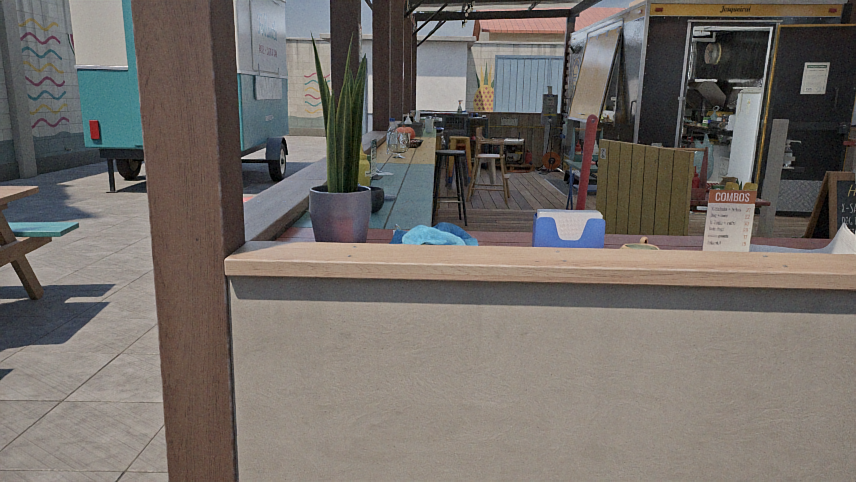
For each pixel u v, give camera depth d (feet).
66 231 13.094
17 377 9.838
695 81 32.199
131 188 28.100
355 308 4.151
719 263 4.145
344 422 4.328
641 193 9.191
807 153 23.758
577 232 4.840
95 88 25.417
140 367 10.241
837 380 4.204
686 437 4.310
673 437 4.312
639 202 9.256
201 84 3.825
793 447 4.312
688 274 3.998
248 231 4.809
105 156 26.162
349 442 4.360
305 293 4.134
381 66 17.193
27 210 22.744
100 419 8.640
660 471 4.368
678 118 23.997
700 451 4.331
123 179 30.743
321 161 9.668
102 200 25.017
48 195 25.872
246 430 4.352
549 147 38.914
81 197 25.575
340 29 10.468
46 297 13.528
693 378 4.218
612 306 4.120
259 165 37.574
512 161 37.449
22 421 8.578
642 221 9.215
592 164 18.195
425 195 7.717
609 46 27.570
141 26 3.760
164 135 3.895
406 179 9.105
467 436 4.336
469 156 29.483
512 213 23.979
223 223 4.024
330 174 4.943
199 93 3.837
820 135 23.564
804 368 4.190
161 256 4.061
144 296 13.699
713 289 4.084
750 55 29.498
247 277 4.116
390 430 4.336
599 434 4.317
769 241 5.574
